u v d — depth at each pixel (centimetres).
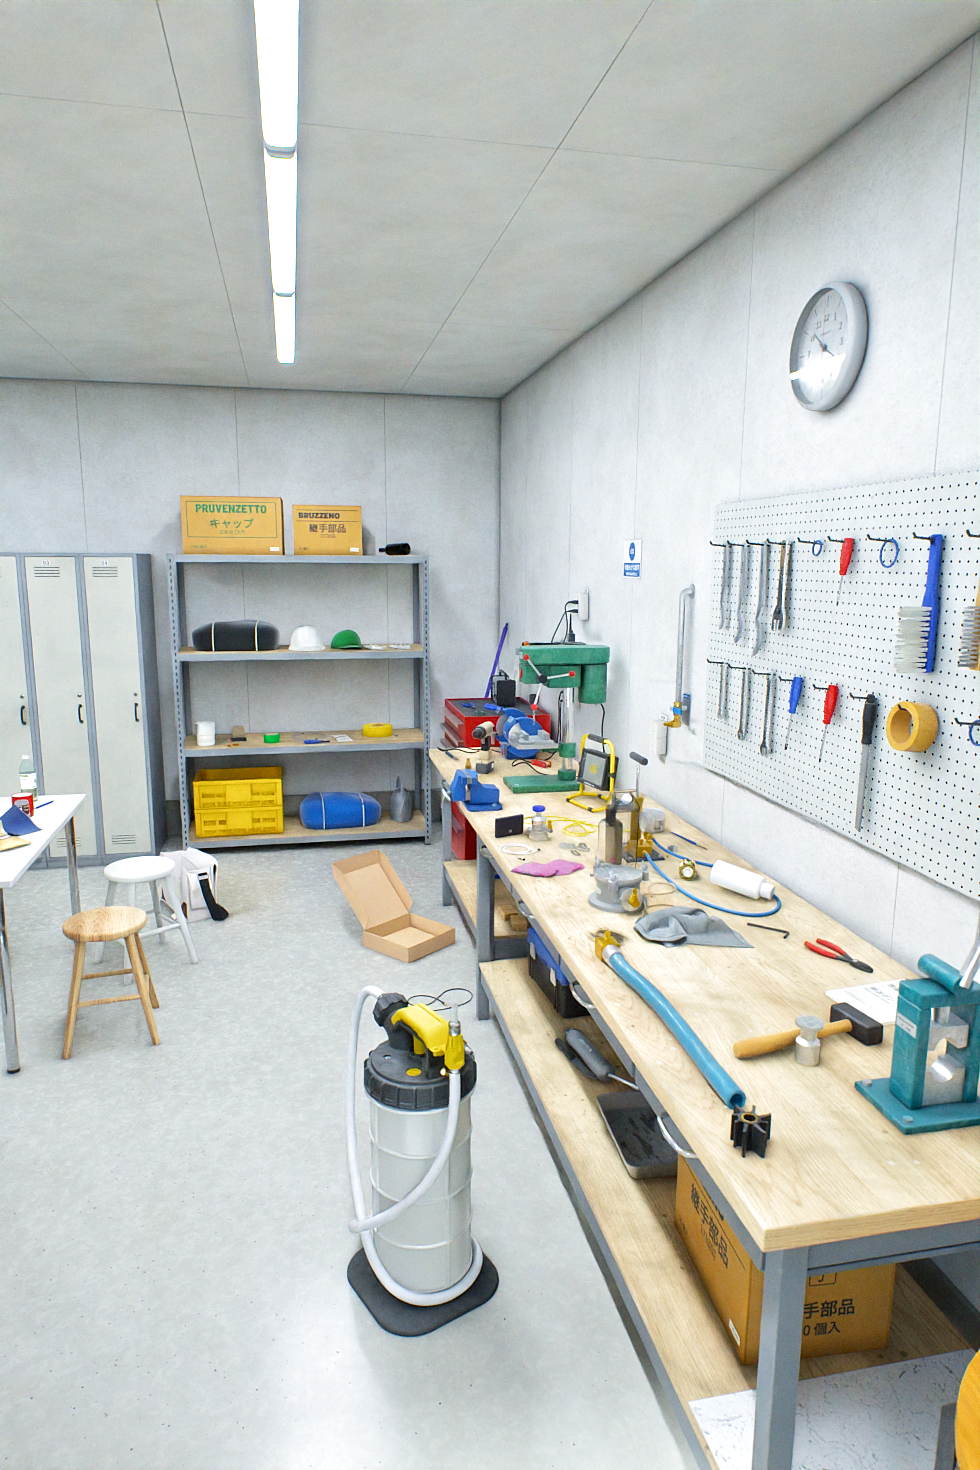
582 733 468.3
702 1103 161.1
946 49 196.7
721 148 244.4
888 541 216.4
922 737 203.0
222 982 410.1
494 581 643.5
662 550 359.7
